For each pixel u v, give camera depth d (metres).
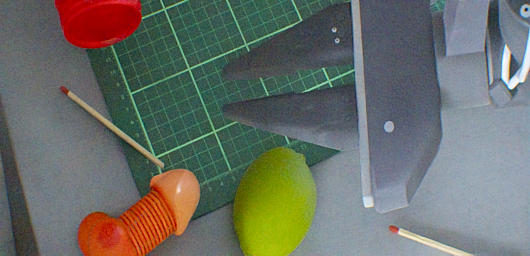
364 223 0.973
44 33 1.018
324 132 0.761
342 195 0.981
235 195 0.970
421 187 0.989
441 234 0.974
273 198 0.907
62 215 0.955
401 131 0.742
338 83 1.018
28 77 1.001
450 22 0.731
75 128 0.986
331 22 0.788
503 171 1.001
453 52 0.745
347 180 0.986
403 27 0.769
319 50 0.783
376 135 0.744
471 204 0.987
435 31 0.753
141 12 0.986
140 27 1.024
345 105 0.763
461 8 0.709
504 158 1.006
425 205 0.983
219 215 0.965
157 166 0.975
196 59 1.016
